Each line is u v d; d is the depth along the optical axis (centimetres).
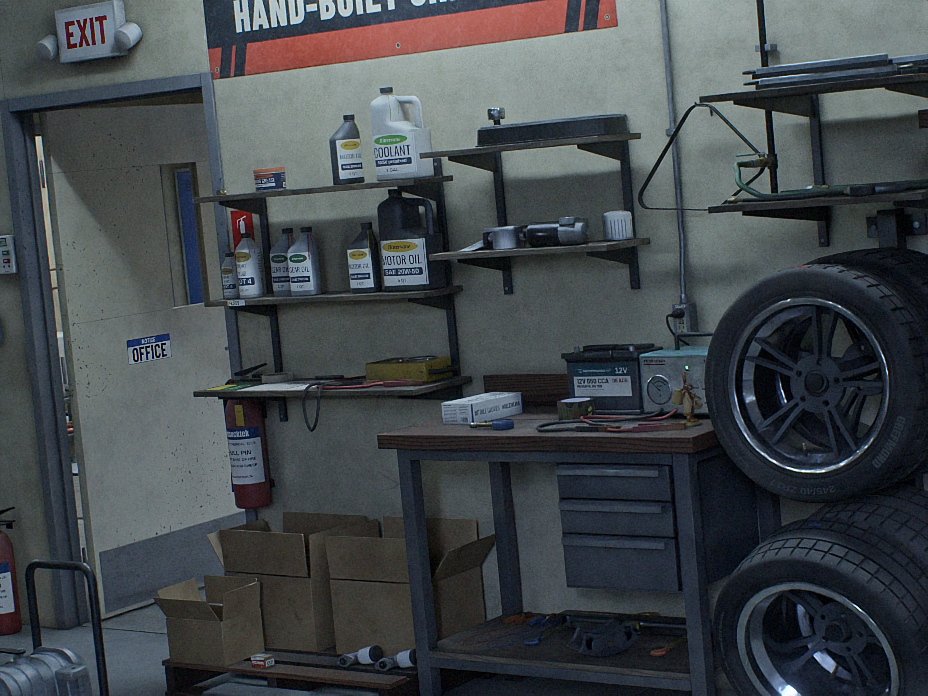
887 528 537.4
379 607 656.3
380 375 664.9
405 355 684.4
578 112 631.9
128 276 824.0
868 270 531.0
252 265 692.5
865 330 515.6
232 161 718.9
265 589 684.9
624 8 617.4
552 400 646.7
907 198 516.3
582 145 603.4
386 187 680.0
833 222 585.9
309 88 694.0
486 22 647.6
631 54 618.1
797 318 538.6
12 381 802.1
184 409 848.8
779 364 537.8
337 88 686.8
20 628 804.7
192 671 686.4
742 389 541.3
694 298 616.2
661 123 615.0
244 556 688.5
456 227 665.1
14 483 809.2
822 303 522.3
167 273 842.2
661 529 565.3
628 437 563.1
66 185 797.6
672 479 566.4
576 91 631.3
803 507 603.5
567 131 609.5
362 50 678.3
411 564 619.6
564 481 582.4
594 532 578.6
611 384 610.2
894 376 511.4
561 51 632.6
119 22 737.8
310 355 709.2
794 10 584.5
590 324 639.4
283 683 654.6
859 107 576.6
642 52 615.7
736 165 570.6
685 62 607.5
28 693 514.9
